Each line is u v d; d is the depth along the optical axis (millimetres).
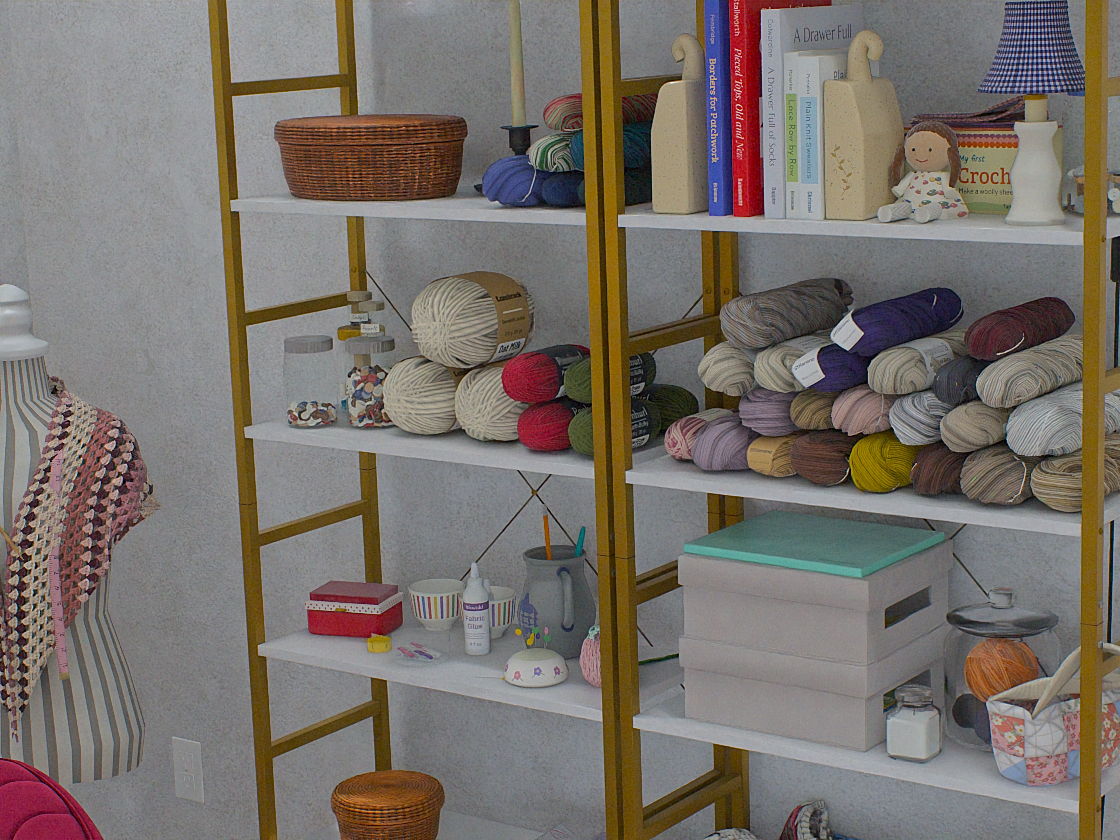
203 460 4008
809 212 2835
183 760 4162
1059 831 3149
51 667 3652
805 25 2863
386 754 3785
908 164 2886
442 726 3786
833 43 2924
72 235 4105
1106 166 2594
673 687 3494
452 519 3696
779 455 2939
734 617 3015
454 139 3279
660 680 3263
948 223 2742
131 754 3727
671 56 3302
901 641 2986
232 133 3375
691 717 3084
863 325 2818
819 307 3013
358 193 3285
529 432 3155
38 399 3630
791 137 2836
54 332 4178
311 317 3800
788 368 2911
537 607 3357
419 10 3557
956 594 3180
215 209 3887
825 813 3344
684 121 2925
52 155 4100
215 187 3878
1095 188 2589
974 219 2775
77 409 3638
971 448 2764
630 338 3058
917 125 2808
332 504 3845
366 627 3517
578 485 3534
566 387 3134
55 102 4072
